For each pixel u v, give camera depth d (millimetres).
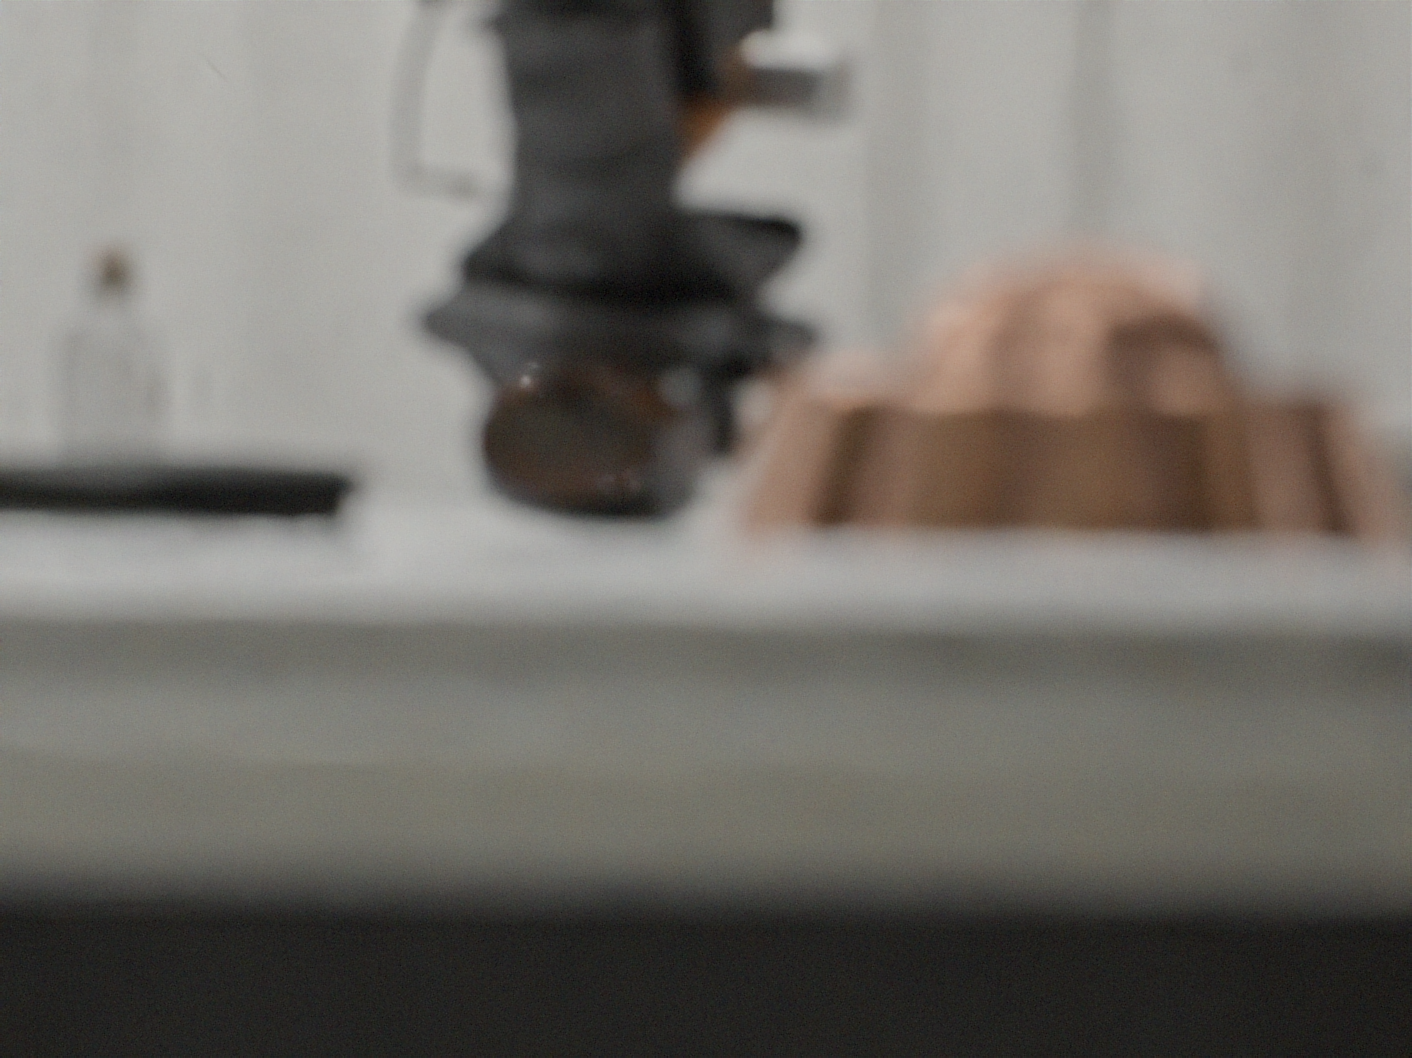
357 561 616
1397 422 1682
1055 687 546
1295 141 1671
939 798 533
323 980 542
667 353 1170
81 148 1651
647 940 544
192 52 1655
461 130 1659
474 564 616
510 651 547
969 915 545
